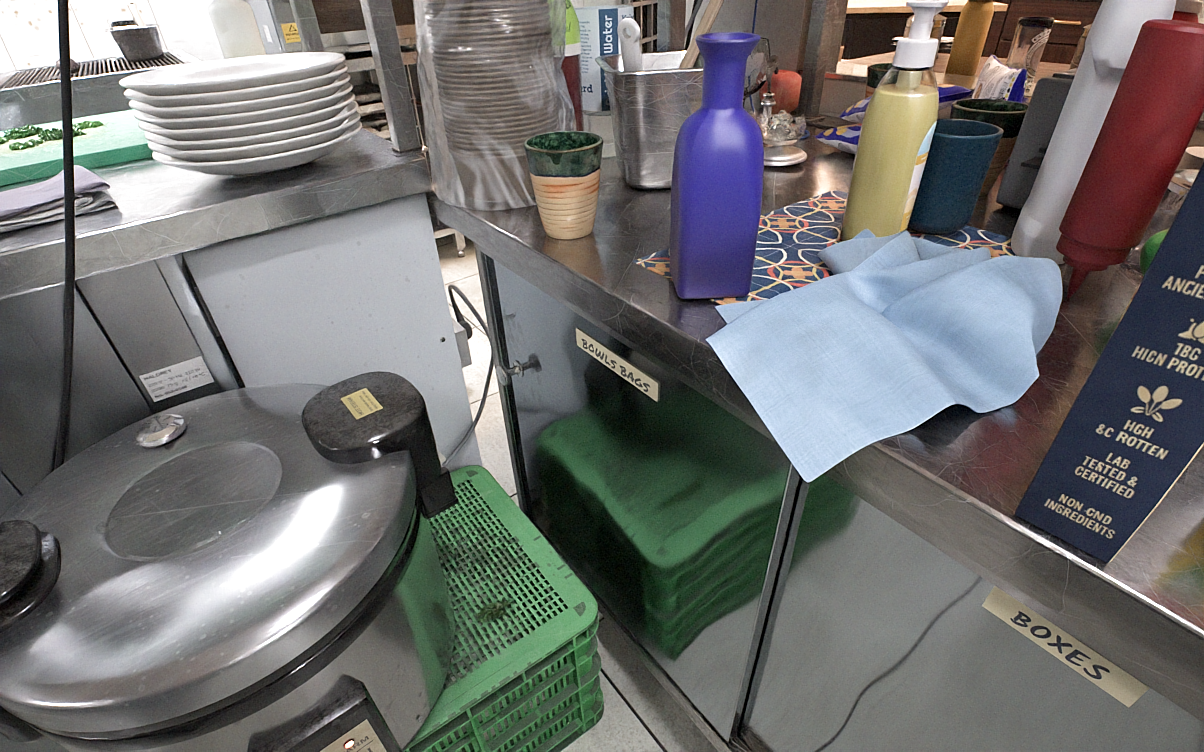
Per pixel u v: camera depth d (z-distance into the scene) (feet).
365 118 8.551
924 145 1.710
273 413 2.212
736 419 1.681
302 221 2.359
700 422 1.830
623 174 2.551
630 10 2.661
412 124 2.563
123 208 2.167
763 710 2.341
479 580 2.834
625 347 2.024
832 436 1.224
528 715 2.780
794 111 3.725
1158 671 0.882
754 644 2.121
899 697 1.651
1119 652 0.923
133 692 1.367
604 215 2.310
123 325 2.185
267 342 2.577
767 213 2.247
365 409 2.079
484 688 2.400
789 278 1.783
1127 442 0.826
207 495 1.858
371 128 7.687
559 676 2.735
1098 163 1.402
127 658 1.421
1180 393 0.755
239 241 2.329
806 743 2.163
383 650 1.866
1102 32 1.477
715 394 1.539
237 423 2.166
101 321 2.137
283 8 5.885
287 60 2.664
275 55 2.683
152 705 1.382
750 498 1.768
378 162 2.513
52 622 1.505
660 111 2.284
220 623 1.493
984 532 1.045
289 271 2.496
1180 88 1.229
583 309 1.939
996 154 2.191
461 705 2.346
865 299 1.577
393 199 2.539
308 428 2.026
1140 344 0.769
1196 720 1.013
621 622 3.114
